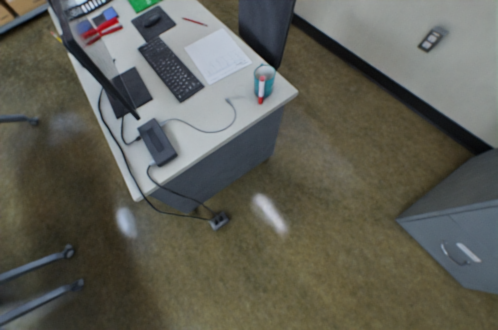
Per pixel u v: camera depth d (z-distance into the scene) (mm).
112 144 853
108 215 1518
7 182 1761
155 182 752
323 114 1594
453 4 1055
